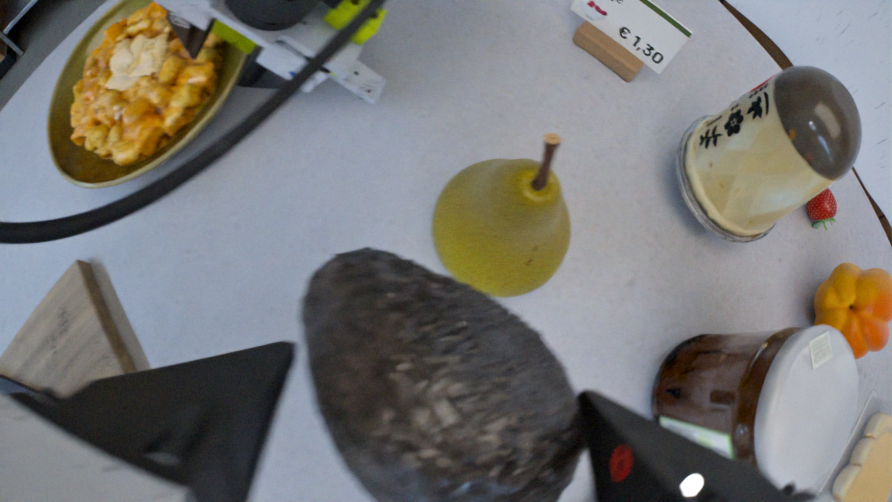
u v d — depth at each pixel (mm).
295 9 185
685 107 307
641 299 270
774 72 328
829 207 262
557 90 303
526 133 293
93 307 234
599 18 289
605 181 288
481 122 294
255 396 75
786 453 130
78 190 271
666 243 280
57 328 228
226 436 59
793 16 295
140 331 250
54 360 222
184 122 260
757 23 340
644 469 75
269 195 276
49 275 253
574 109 300
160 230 267
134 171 247
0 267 250
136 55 253
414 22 313
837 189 302
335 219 274
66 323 229
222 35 197
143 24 264
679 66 318
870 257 288
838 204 298
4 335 236
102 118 248
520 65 307
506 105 298
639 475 76
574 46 315
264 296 260
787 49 330
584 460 244
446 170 285
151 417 56
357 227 273
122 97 250
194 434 60
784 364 142
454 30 313
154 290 257
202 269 262
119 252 262
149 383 65
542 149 291
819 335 143
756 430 141
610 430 94
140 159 253
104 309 245
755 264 279
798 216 291
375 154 285
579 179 287
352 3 222
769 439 134
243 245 267
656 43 269
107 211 79
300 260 267
